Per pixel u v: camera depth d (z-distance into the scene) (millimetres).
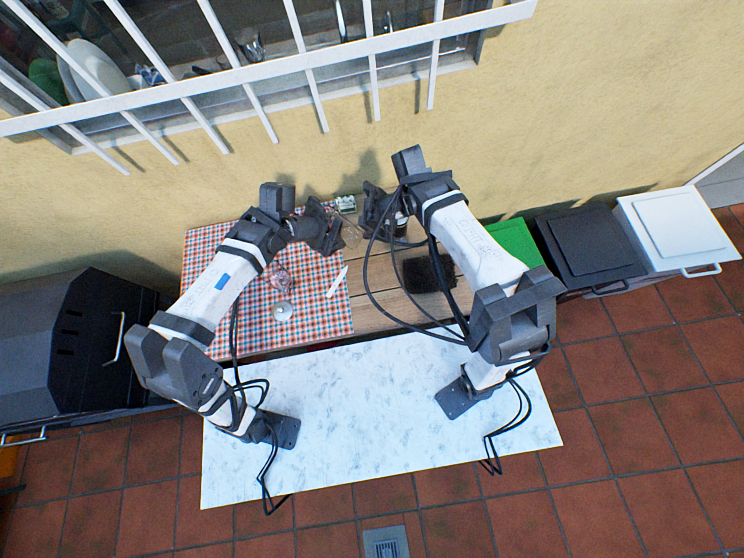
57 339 769
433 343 756
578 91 763
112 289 950
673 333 1462
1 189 745
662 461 1289
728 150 1143
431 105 654
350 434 702
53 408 739
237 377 537
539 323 352
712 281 1529
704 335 1444
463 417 689
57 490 1511
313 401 738
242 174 831
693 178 1295
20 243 947
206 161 768
